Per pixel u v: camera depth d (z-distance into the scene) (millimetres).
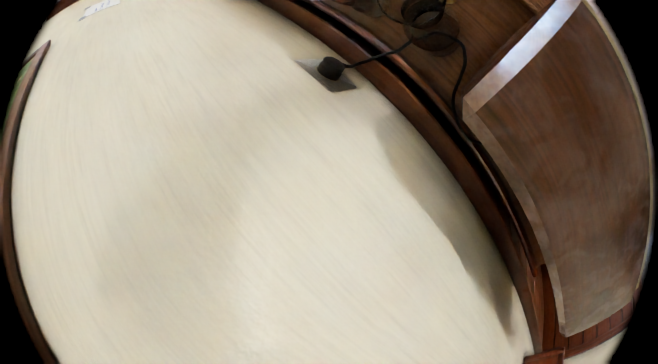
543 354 183
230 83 162
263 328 92
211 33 187
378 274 147
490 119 114
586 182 67
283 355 88
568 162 78
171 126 115
